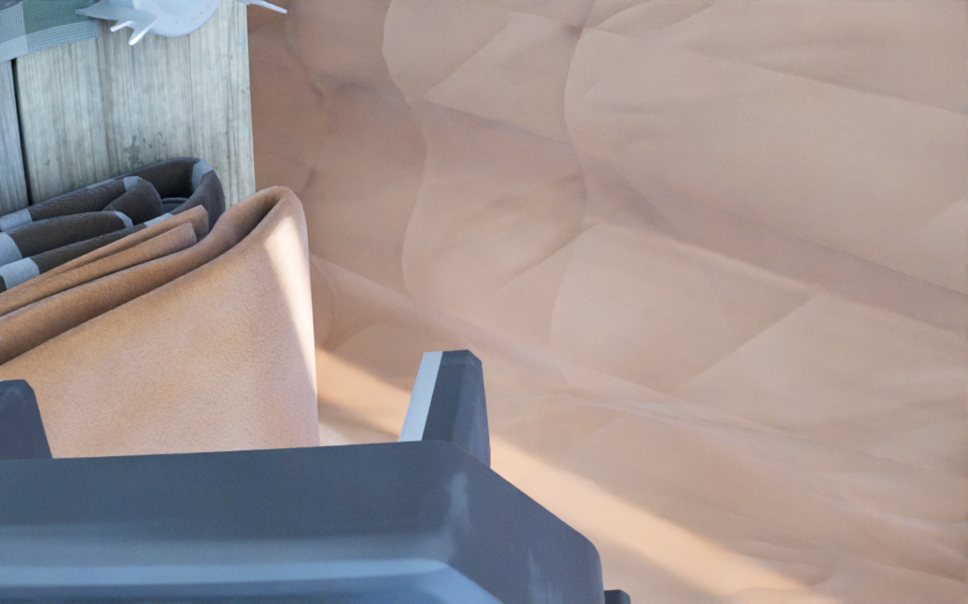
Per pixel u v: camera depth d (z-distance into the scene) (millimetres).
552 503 703
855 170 499
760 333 580
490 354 720
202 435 538
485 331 694
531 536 116
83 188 613
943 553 556
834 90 502
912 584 580
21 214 562
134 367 490
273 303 554
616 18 569
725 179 552
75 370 460
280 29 702
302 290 599
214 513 111
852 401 548
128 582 102
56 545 107
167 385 510
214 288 512
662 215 608
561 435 708
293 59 723
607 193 625
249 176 717
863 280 542
